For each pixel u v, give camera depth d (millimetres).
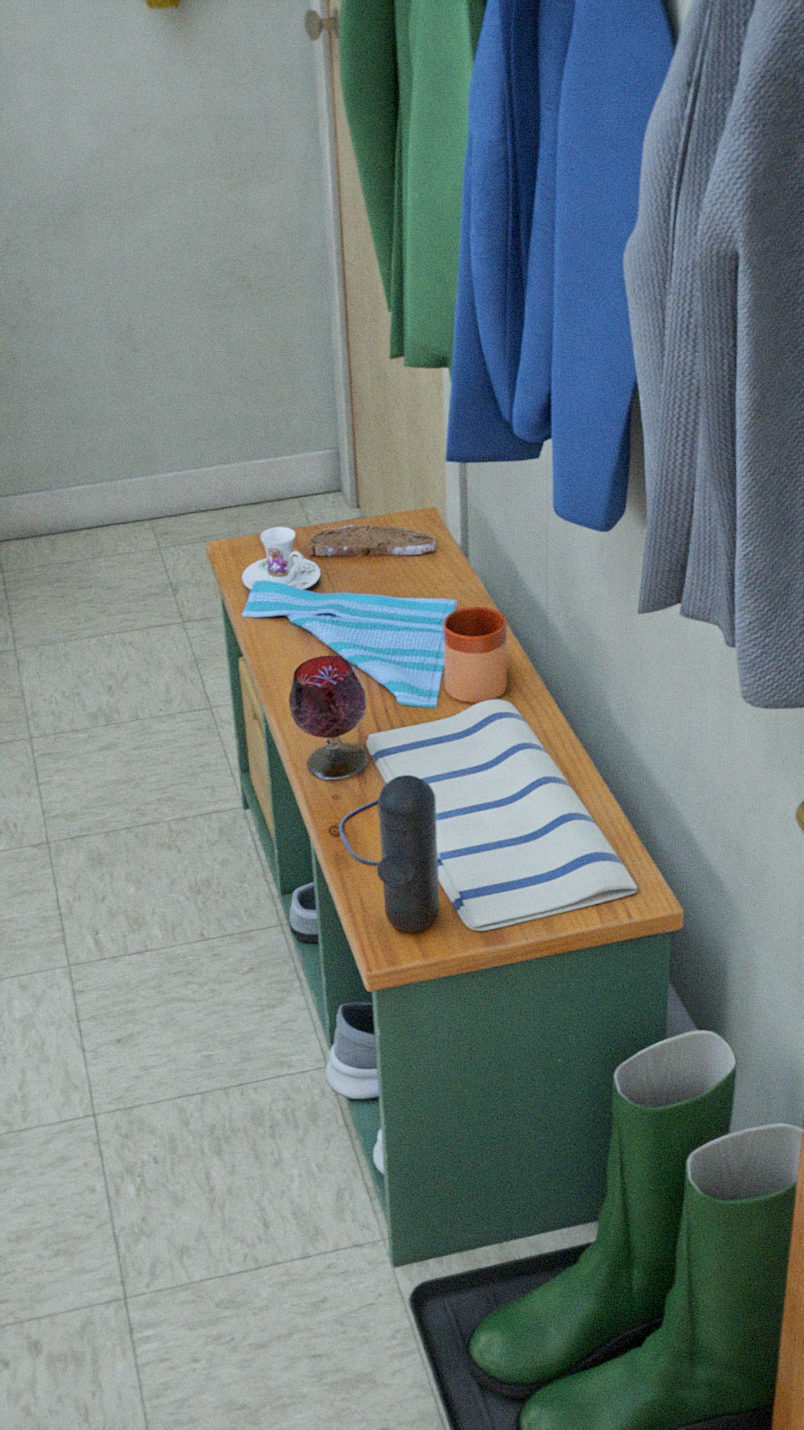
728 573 1675
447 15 2235
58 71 3365
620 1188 1979
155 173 3501
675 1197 1973
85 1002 2617
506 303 2087
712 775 2078
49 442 3720
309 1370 2090
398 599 2567
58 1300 2185
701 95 1513
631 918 1999
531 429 2136
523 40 1933
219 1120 2417
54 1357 2118
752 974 2062
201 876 2846
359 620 2532
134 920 2764
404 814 1898
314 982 2527
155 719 3217
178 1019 2581
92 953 2705
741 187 1471
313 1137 2385
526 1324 2052
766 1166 1883
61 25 3327
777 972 1987
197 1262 2224
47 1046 2546
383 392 3427
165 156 3489
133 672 3349
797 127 1484
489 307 2090
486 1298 2158
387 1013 1997
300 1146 2373
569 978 2037
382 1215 2273
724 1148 1864
